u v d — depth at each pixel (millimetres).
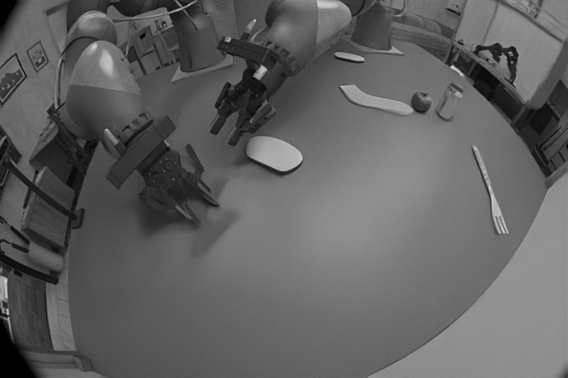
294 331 231
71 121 137
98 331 151
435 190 372
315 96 543
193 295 251
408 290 261
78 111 138
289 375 186
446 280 262
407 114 513
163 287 250
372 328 230
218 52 662
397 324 229
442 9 2396
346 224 333
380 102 529
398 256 297
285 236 319
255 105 311
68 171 1110
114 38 198
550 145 1214
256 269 286
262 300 258
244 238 315
